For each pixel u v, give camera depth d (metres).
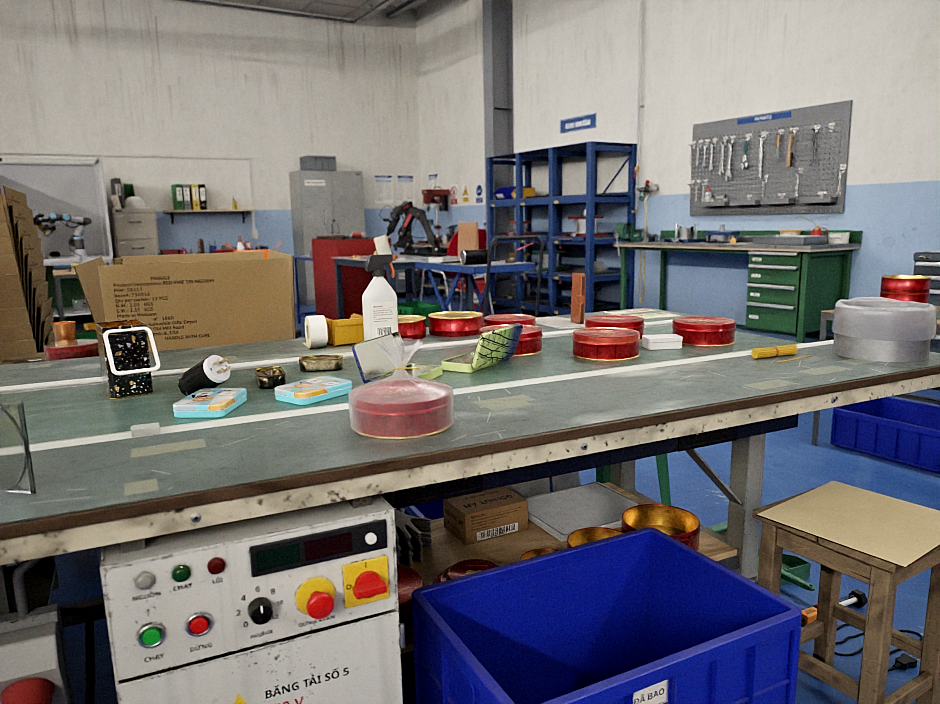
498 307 8.834
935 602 1.436
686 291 6.588
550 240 7.267
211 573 0.961
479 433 1.152
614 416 1.233
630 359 1.751
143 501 0.900
